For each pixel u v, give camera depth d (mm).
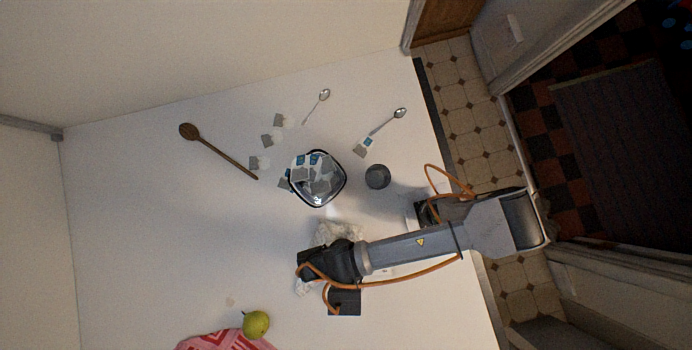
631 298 1124
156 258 817
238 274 810
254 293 803
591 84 1674
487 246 389
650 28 1719
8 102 696
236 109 873
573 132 1638
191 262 815
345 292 555
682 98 1663
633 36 1714
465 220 397
